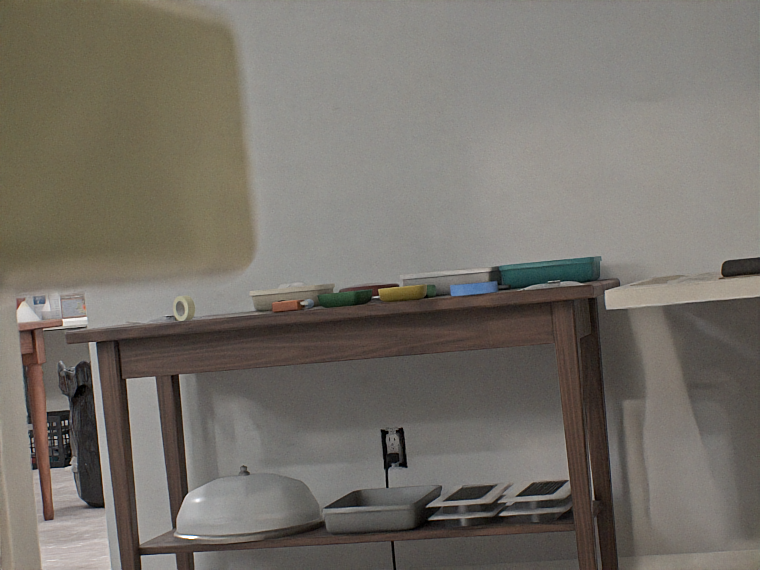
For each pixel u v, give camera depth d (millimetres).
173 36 175
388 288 3828
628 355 4180
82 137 152
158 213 167
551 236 4214
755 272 3251
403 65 4287
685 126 4130
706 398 4140
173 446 4344
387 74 4297
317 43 4336
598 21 4170
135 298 4473
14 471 1665
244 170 193
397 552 4332
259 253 4391
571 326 3759
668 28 4132
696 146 4126
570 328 3759
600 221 4185
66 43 150
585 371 4093
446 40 4259
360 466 4347
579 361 3769
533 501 3867
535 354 4233
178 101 175
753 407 4115
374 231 4318
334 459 4362
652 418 4172
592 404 4092
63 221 146
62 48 149
